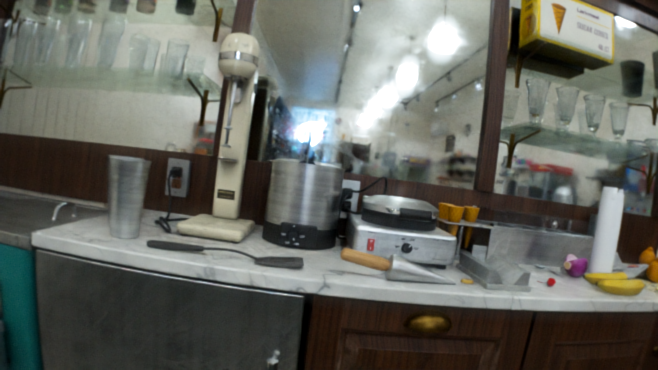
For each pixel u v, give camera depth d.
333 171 0.989
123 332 0.710
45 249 0.702
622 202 0.937
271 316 0.724
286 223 0.952
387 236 0.912
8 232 0.691
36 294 0.721
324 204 0.983
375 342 0.755
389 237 0.912
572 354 0.785
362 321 0.746
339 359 0.753
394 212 0.876
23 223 0.800
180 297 0.712
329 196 0.991
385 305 0.746
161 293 0.710
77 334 0.705
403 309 0.749
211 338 0.721
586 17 1.112
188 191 1.220
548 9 1.098
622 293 0.805
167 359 0.719
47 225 0.833
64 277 0.696
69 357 0.707
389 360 0.756
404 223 0.944
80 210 1.098
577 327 0.776
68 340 0.705
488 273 0.793
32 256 0.710
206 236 0.916
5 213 0.855
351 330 0.748
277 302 0.723
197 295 0.714
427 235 0.918
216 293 0.716
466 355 0.765
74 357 0.708
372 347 0.753
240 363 0.727
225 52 0.927
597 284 0.842
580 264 0.961
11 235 0.690
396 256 0.780
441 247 0.921
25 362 0.710
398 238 0.914
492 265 0.930
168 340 0.717
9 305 0.699
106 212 1.142
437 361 0.762
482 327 0.761
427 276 0.781
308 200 0.965
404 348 0.757
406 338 0.761
